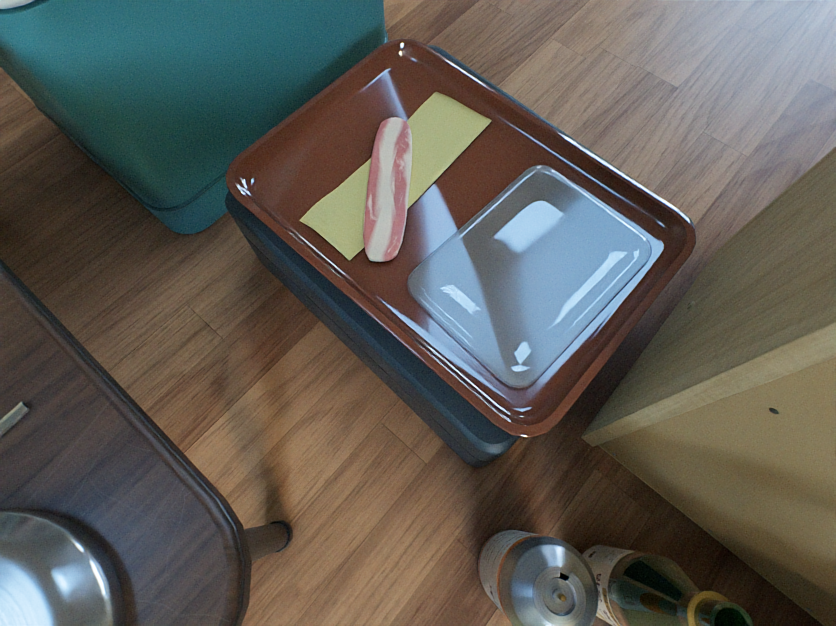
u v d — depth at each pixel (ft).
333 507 1.650
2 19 1.165
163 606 0.608
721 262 1.652
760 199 2.124
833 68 2.415
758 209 2.104
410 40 1.829
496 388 1.379
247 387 1.810
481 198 1.623
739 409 0.931
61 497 0.657
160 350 1.867
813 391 0.768
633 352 1.859
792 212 1.281
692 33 2.515
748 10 2.576
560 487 1.673
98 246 2.043
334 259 1.534
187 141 1.716
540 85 2.385
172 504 0.653
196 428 1.753
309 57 1.911
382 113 1.761
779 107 2.322
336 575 1.573
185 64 1.534
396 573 1.574
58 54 1.264
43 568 0.578
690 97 2.350
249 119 1.871
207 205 1.981
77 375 0.722
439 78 1.819
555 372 1.397
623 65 2.433
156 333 1.894
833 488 0.912
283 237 1.505
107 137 1.523
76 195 2.142
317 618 1.528
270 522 1.633
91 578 0.591
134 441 0.685
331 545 1.606
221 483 1.681
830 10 2.570
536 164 1.677
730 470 1.122
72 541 0.609
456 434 1.424
